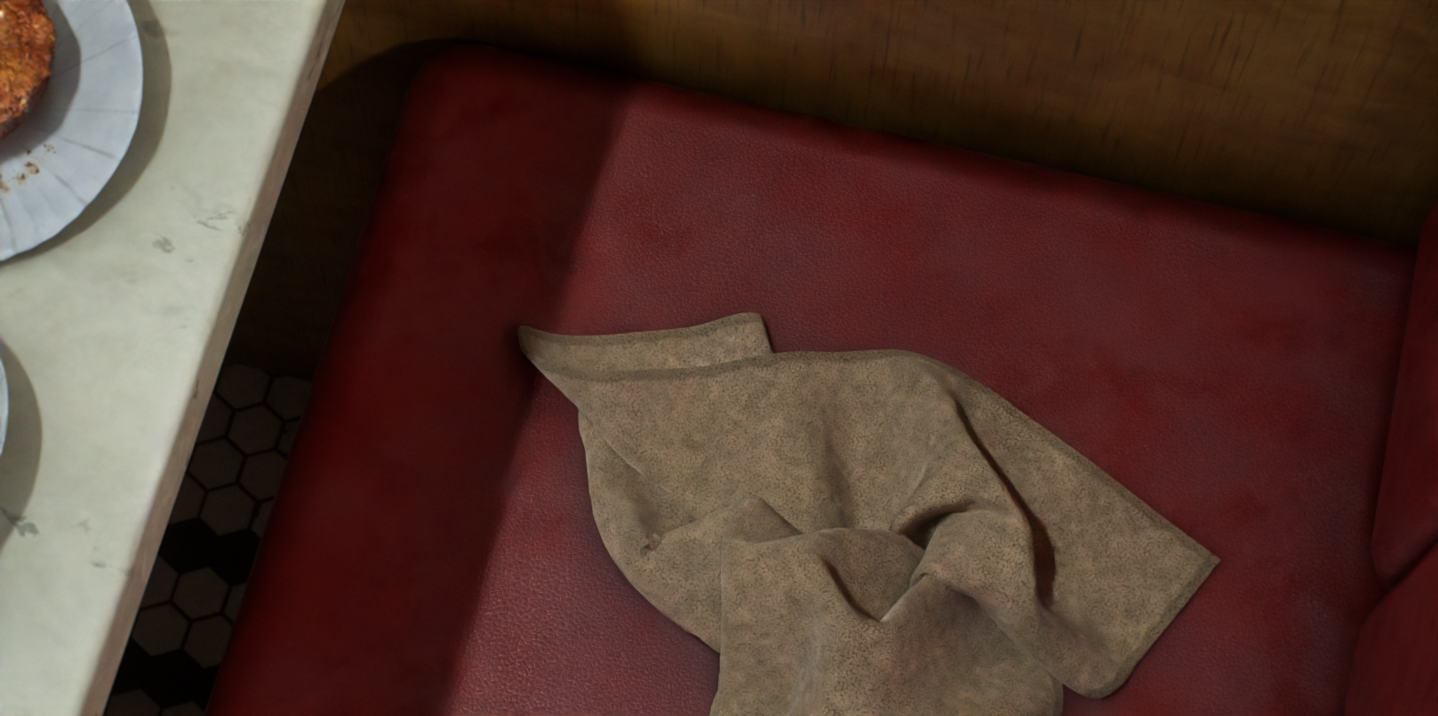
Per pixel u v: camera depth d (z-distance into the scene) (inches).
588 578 43.92
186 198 33.83
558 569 43.96
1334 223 47.47
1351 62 42.94
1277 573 44.19
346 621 43.56
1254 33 42.85
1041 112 46.42
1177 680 43.47
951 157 47.13
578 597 43.79
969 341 45.64
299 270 59.34
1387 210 46.68
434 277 45.88
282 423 64.58
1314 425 45.19
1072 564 44.02
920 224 46.45
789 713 42.06
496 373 45.24
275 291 60.66
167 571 63.12
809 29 45.76
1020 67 45.30
